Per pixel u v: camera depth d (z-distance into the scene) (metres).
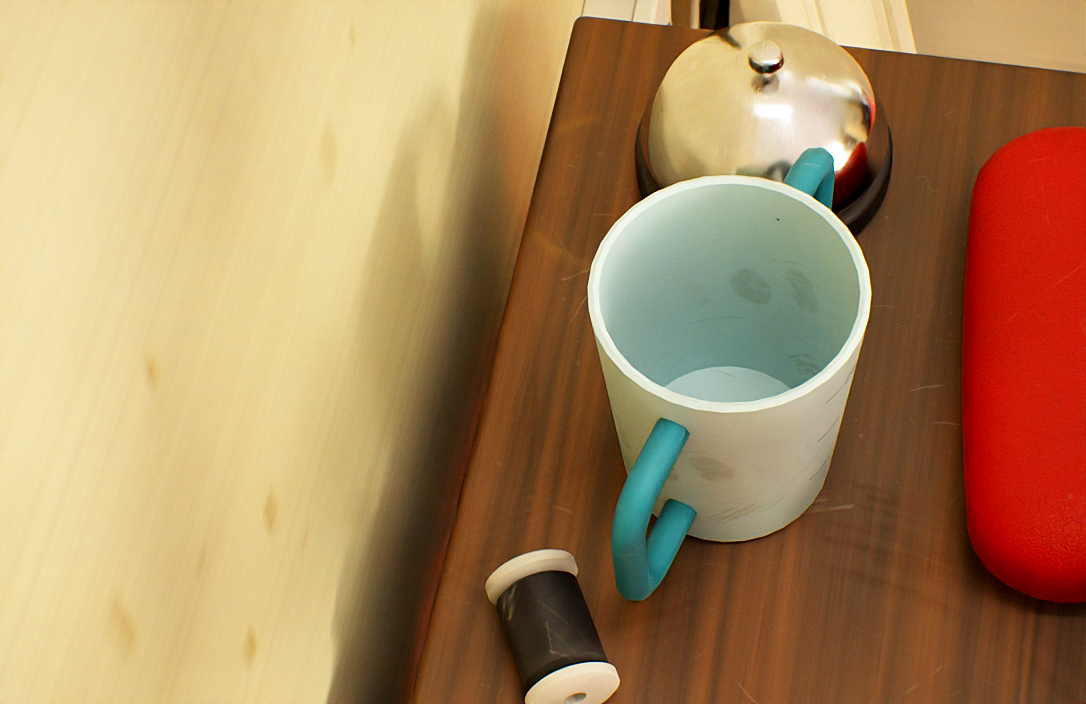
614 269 0.659
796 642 0.687
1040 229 0.711
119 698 0.498
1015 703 0.673
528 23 0.872
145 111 0.462
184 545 0.529
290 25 0.556
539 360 0.743
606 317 0.659
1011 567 0.669
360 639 0.729
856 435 0.721
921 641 0.685
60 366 0.435
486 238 0.847
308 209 0.596
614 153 0.783
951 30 1.417
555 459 0.724
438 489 0.823
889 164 0.759
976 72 0.790
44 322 0.424
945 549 0.699
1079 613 0.686
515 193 0.895
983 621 0.686
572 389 0.737
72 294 0.436
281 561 0.618
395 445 0.741
